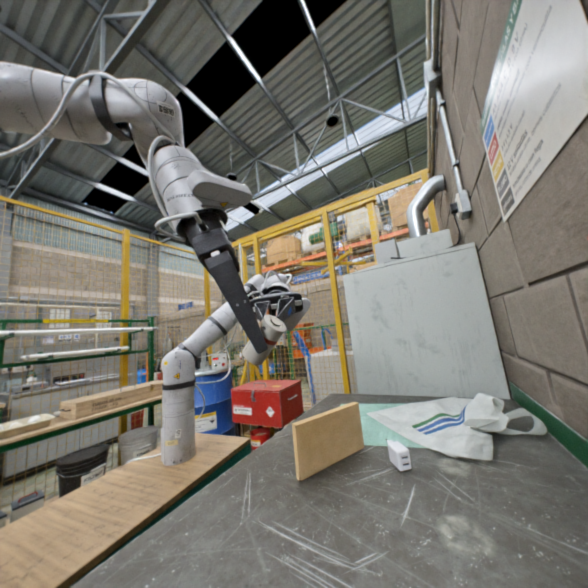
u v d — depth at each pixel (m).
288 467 0.538
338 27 4.992
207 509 0.430
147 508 0.507
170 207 0.302
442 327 0.981
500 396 0.871
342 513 0.387
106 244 8.854
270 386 2.119
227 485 0.495
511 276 0.655
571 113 0.319
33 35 4.226
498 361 0.883
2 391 2.656
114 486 0.604
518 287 0.625
